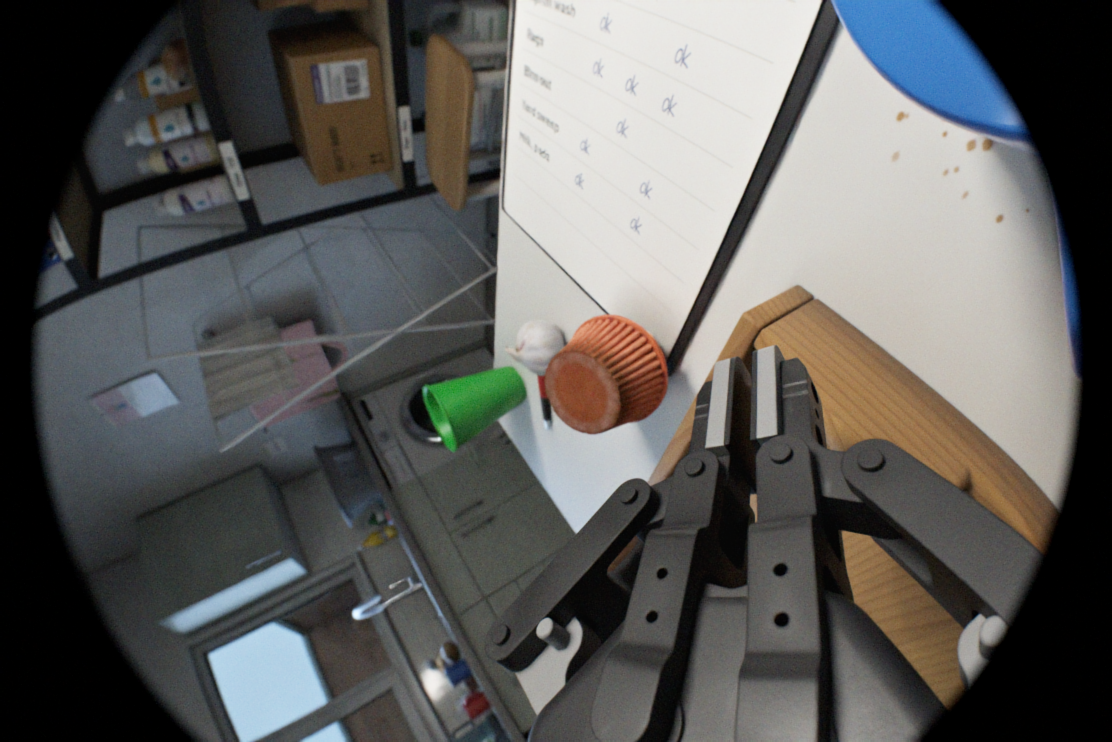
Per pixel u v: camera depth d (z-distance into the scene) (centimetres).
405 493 211.9
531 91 31.2
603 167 28.3
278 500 243.5
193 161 102.7
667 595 8.6
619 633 9.3
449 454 230.7
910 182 15.4
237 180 100.6
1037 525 13.3
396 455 223.5
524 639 10.5
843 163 17.2
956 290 15.4
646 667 7.6
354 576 241.6
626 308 31.9
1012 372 14.6
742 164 20.5
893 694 5.6
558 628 10.5
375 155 124.7
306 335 188.4
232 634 212.0
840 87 16.0
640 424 36.9
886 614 22.0
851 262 18.5
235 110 124.3
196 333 165.9
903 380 17.4
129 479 189.1
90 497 179.4
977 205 13.8
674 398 32.0
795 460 9.7
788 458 9.8
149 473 194.8
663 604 8.6
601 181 29.0
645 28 21.6
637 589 9.2
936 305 16.2
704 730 6.9
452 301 240.0
